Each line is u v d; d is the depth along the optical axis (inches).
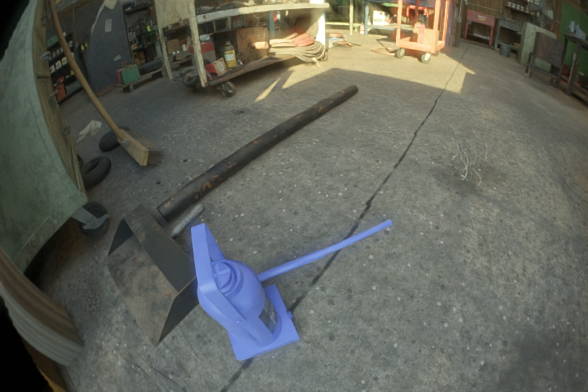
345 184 30.27
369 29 169.93
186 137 41.30
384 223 20.49
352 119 44.59
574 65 71.77
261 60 64.42
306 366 14.42
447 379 12.66
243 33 56.59
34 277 13.37
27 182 10.27
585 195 26.69
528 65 101.74
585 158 35.94
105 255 20.27
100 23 70.48
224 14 44.17
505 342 13.90
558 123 50.01
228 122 45.18
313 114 42.87
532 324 14.39
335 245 18.84
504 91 66.64
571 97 83.05
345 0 251.52
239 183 30.63
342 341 16.00
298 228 24.92
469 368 12.97
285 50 69.54
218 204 27.62
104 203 27.11
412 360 14.37
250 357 14.65
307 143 38.00
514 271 19.20
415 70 76.61
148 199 28.10
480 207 26.49
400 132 40.72
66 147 20.04
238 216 26.17
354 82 62.96
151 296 17.49
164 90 70.52
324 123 43.37
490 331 15.07
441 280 19.64
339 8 265.94
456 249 22.14
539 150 37.38
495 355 13.25
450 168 32.66
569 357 9.86
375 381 13.35
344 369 14.23
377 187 29.75
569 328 12.38
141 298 17.10
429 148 36.77
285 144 37.90
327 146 37.22
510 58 151.38
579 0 104.90
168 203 24.42
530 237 22.17
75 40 112.43
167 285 18.69
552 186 28.94
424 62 87.57
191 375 12.70
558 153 36.88
